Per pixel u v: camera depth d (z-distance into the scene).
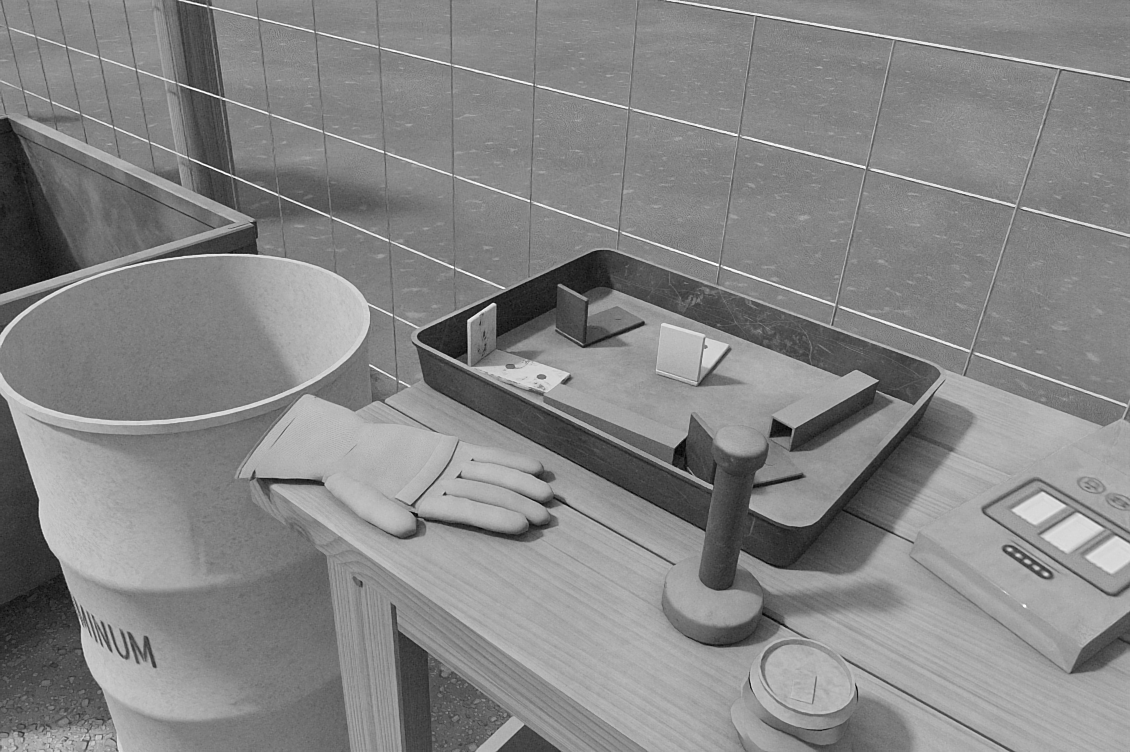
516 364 0.872
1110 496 0.692
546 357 0.897
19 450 1.447
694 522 0.687
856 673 0.574
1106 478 0.711
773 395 0.854
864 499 0.730
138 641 1.168
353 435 0.747
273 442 0.737
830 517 0.683
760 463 0.536
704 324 0.967
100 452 1.005
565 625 0.599
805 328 0.895
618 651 0.582
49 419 0.990
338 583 0.790
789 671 0.505
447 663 0.718
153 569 1.094
